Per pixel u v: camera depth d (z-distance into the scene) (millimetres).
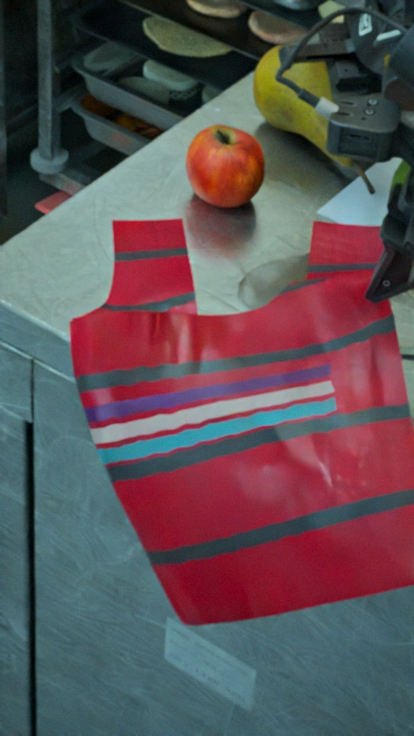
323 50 1295
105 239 1339
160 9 2402
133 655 1423
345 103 1140
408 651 1193
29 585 1482
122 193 1389
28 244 1327
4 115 2571
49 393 1295
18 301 1272
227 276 1313
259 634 1294
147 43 2473
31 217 2808
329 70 1317
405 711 1232
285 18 2223
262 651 1303
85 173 2694
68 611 1450
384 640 1203
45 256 1317
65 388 1278
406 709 1230
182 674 1391
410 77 1101
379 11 1249
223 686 1362
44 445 1337
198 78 2378
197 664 1369
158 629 1377
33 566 1472
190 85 2606
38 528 1408
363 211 1391
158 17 2516
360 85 1321
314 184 1417
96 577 1393
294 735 1338
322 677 1273
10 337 1287
